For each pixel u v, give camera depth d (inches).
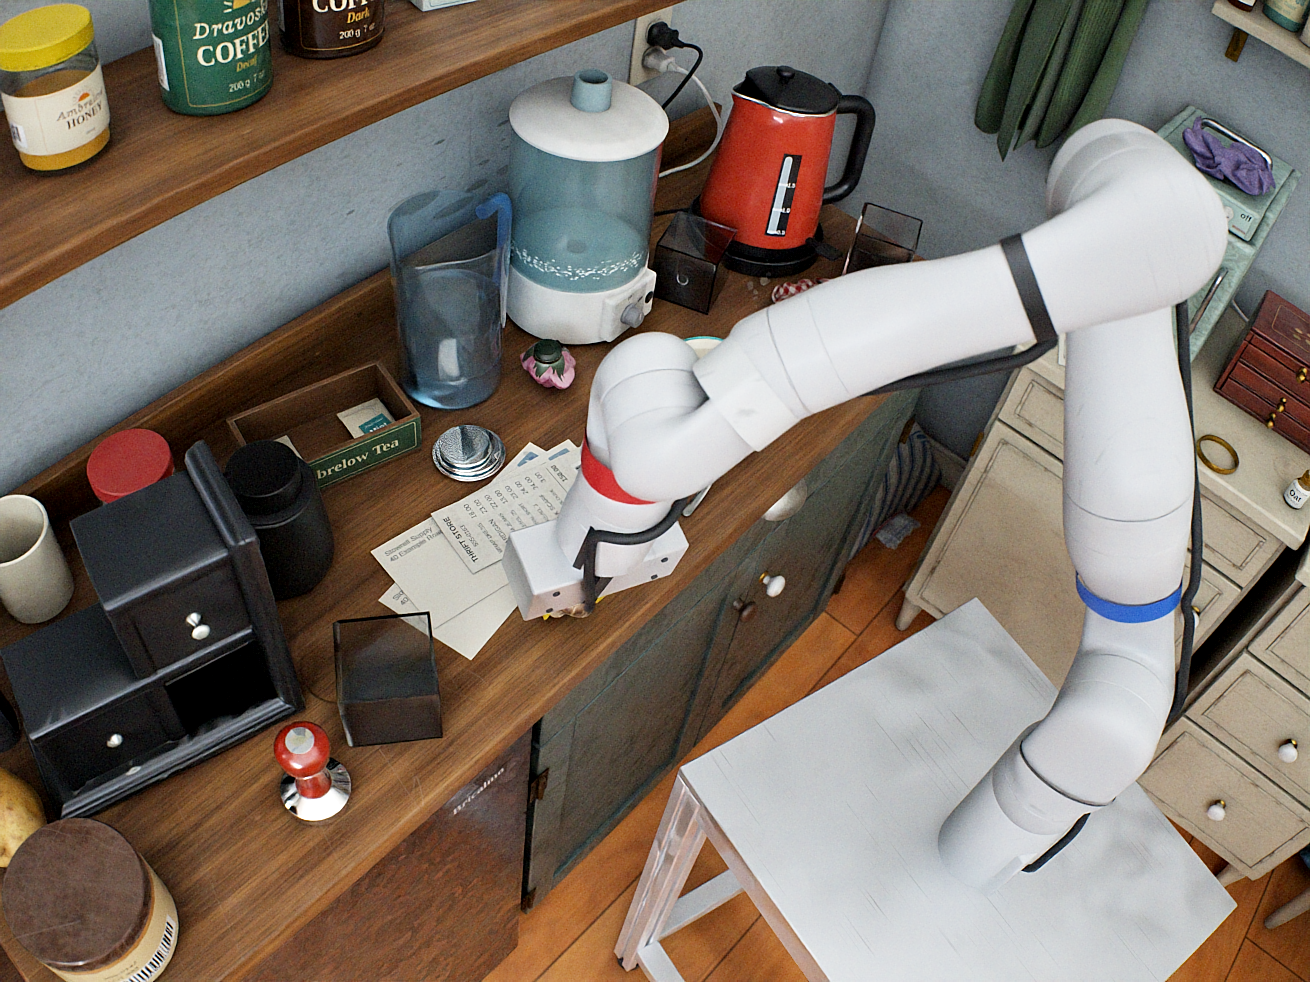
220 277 38.64
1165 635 29.33
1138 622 28.14
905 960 36.00
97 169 25.16
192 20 24.78
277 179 38.05
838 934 36.50
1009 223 72.72
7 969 33.95
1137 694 29.24
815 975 36.48
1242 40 53.50
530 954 60.71
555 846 53.75
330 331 43.57
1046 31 56.92
